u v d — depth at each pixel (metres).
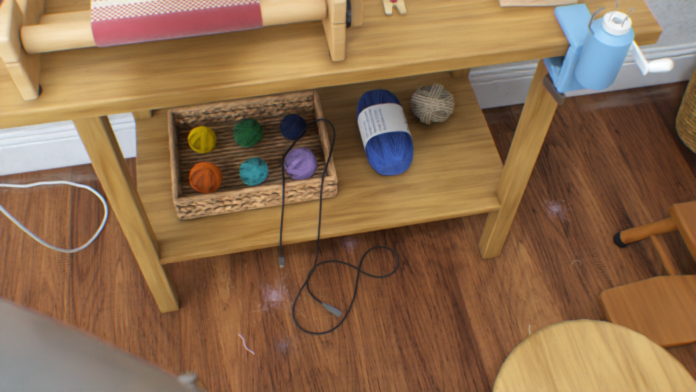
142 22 0.845
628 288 1.474
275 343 1.495
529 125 1.233
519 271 1.607
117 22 0.841
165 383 0.141
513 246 1.643
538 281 1.594
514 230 1.668
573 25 0.970
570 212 1.701
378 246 1.629
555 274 1.605
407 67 0.946
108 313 1.523
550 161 1.786
